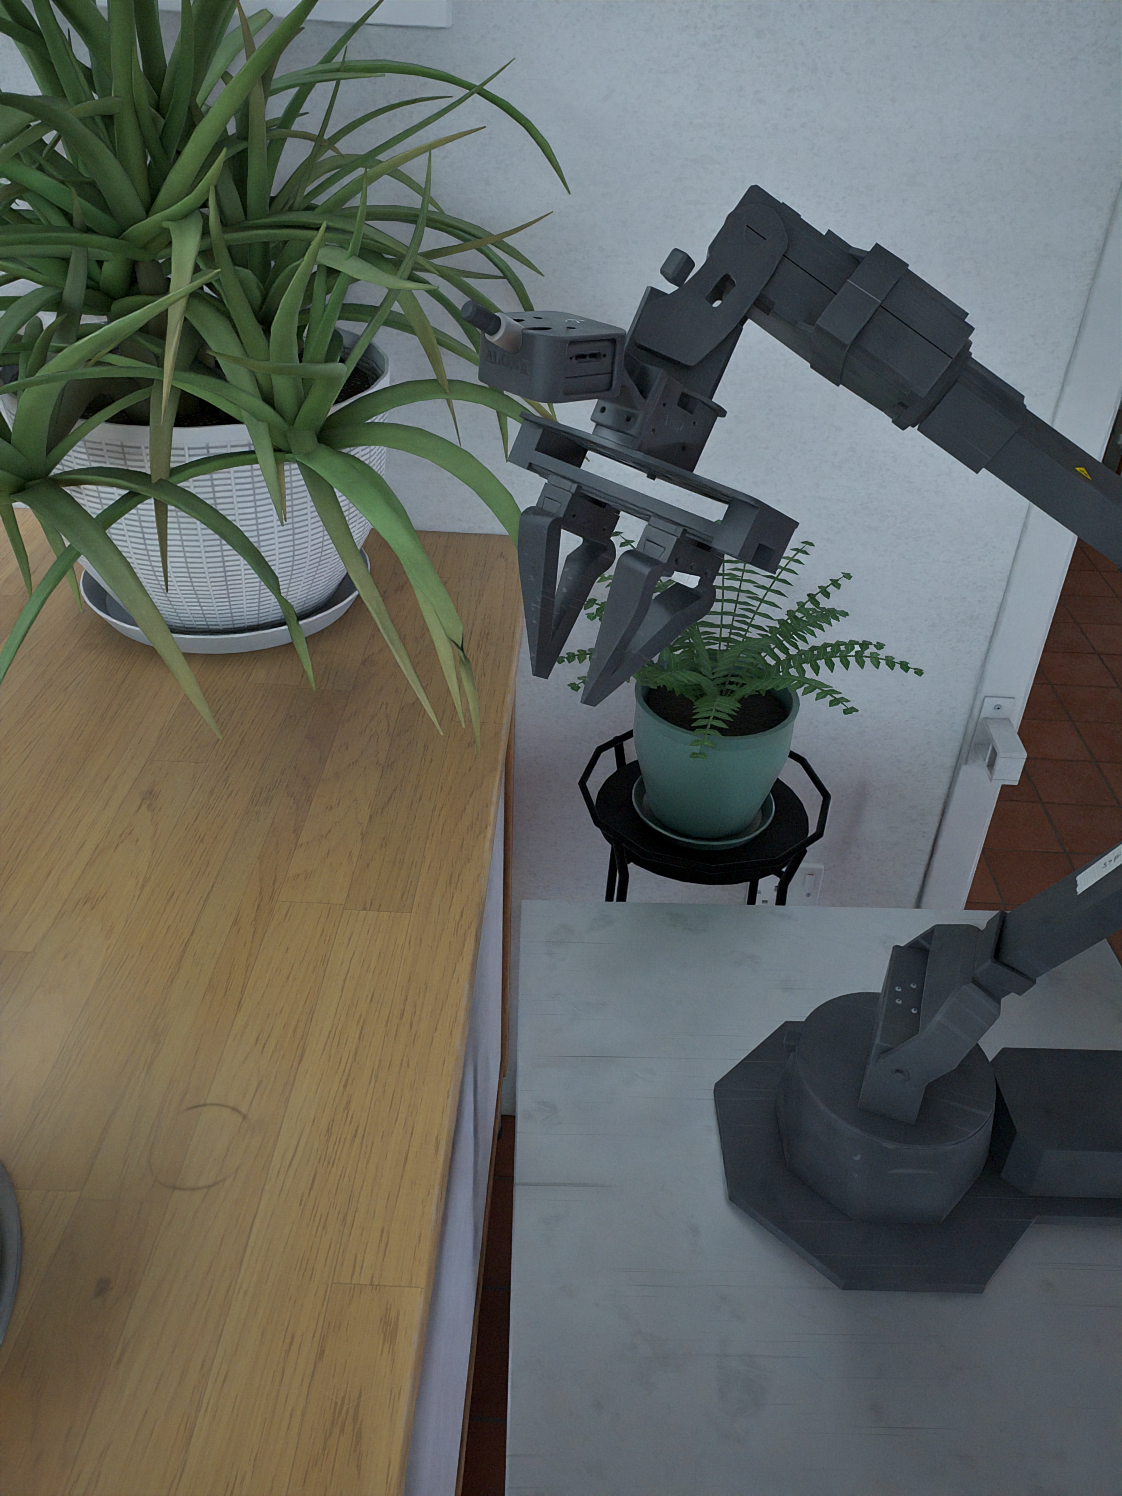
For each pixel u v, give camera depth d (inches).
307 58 38.76
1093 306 41.62
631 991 36.13
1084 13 37.38
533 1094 32.82
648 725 42.05
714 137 39.55
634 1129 32.01
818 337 19.90
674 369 21.06
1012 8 37.36
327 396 28.60
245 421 29.83
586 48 38.30
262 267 34.20
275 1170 23.04
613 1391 26.35
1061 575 47.29
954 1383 26.84
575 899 58.37
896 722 51.95
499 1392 55.02
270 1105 24.28
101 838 31.00
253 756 34.25
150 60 32.22
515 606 42.43
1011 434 20.47
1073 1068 31.63
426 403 44.83
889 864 56.39
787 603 48.92
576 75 38.72
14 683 36.94
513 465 46.05
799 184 40.24
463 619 41.48
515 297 42.58
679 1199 30.32
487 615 41.79
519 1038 34.45
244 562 36.12
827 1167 29.57
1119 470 145.88
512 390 18.62
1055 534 46.32
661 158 39.95
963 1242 29.29
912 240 41.08
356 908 29.16
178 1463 18.76
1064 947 25.62
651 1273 28.64
